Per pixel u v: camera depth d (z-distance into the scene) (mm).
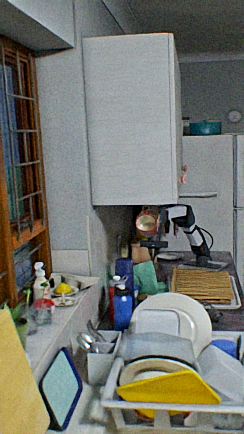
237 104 4323
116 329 1886
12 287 1482
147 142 1826
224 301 2118
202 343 1563
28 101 1720
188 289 2223
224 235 3142
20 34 1458
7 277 1466
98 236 2029
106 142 1847
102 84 1803
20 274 2563
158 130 1811
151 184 1857
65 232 1865
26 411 1054
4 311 1087
